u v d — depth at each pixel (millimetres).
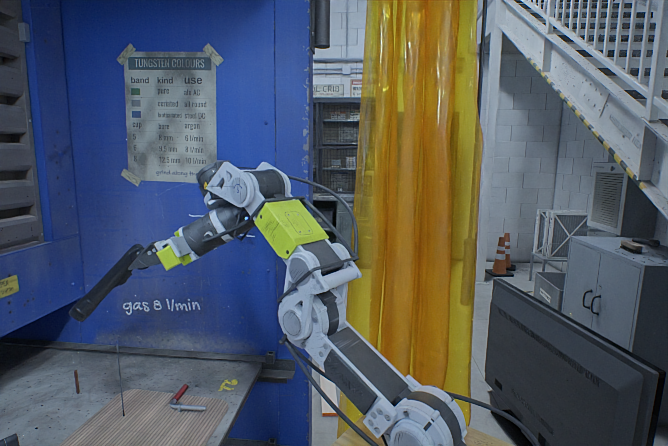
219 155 862
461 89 5048
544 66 2857
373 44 5067
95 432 668
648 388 1272
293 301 507
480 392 2343
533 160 5099
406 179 4830
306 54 806
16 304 752
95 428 678
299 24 797
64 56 861
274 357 906
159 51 838
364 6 5004
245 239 887
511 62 4936
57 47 834
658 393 1266
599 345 1480
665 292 1925
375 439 614
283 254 517
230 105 842
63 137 861
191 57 833
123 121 871
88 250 931
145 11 828
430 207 5311
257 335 922
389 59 5024
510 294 2079
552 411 1677
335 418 2099
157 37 834
